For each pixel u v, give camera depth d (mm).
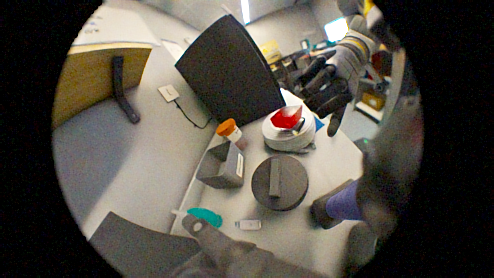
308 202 97
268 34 1564
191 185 238
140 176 134
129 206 71
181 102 364
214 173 282
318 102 84
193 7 434
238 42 228
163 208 143
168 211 149
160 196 156
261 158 251
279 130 215
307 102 98
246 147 331
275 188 79
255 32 1587
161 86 278
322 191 94
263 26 1419
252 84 327
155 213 116
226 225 135
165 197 166
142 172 144
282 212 111
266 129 252
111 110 95
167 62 324
